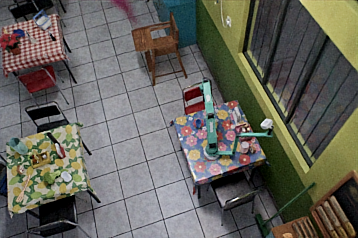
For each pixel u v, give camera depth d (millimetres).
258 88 3260
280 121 3044
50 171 3378
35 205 3296
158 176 4079
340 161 2183
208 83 3033
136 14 5717
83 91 4861
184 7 4561
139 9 5784
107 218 3831
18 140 3444
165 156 4221
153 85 4829
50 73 4486
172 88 4806
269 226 3689
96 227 3781
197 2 4475
